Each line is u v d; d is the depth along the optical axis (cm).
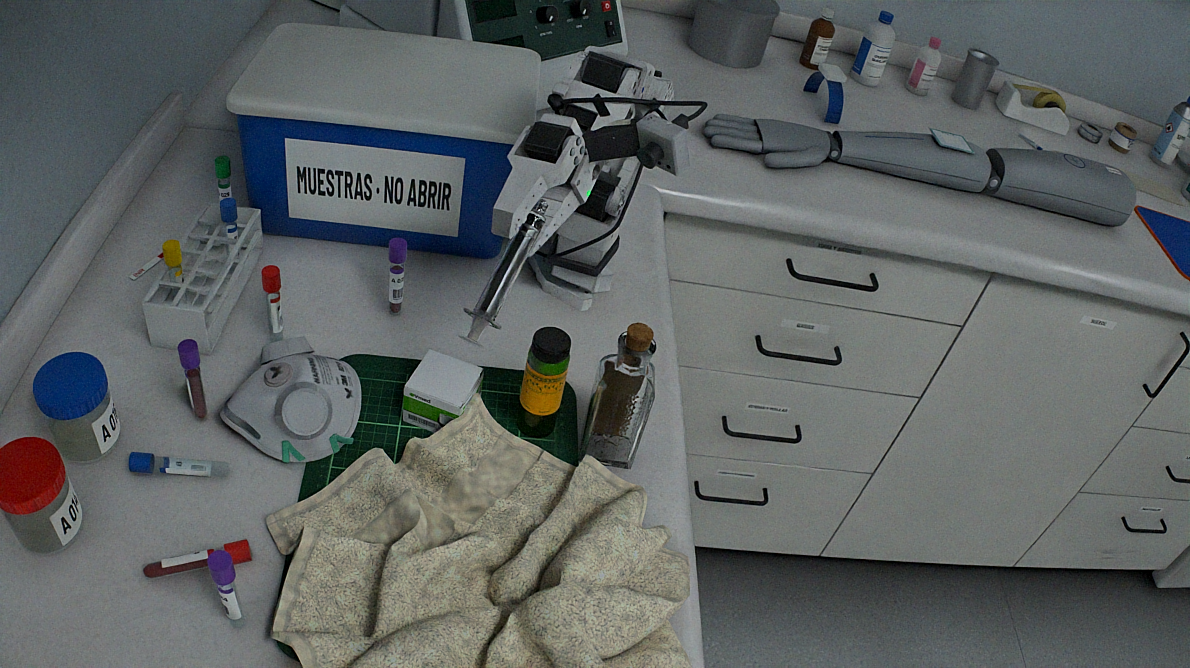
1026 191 119.6
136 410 66.6
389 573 56.4
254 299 78.7
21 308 65.3
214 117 100.4
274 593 57.9
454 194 82.4
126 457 63.1
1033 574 186.8
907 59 153.8
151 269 79.0
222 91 105.3
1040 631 174.9
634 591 56.4
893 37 137.7
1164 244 126.5
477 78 83.3
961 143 118.2
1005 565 174.0
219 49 109.0
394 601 56.0
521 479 68.7
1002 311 123.8
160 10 86.3
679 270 119.2
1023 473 151.4
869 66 141.0
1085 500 158.4
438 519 62.2
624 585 56.5
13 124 60.8
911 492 154.5
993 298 122.0
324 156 78.7
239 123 76.0
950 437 143.8
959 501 156.9
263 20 122.7
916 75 144.0
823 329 126.5
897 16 149.8
